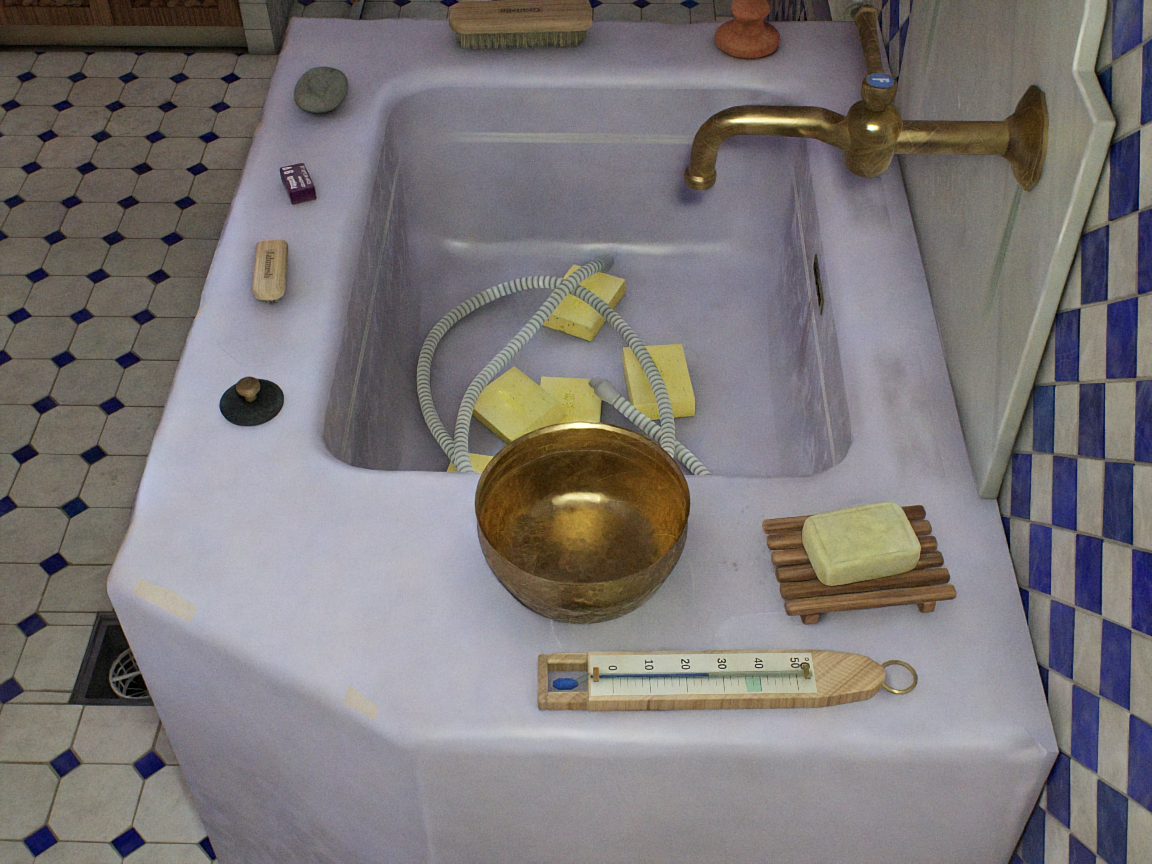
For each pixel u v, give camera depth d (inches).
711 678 38.98
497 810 41.01
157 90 112.96
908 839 41.74
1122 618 33.55
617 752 38.66
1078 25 35.34
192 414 47.14
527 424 58.01
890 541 40.60
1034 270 38.73
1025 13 39.88
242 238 53.82
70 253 98.32
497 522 42.66
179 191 103.36
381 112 60.17
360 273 54.40
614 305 65.65
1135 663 32.70
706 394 61.74
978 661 40.02
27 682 73.26
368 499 44.44
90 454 84.73
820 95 60.62
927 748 38.36
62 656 74.40
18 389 88.73
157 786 68.98
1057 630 38.36
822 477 45.08
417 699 39.21
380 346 58.58
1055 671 38.64
